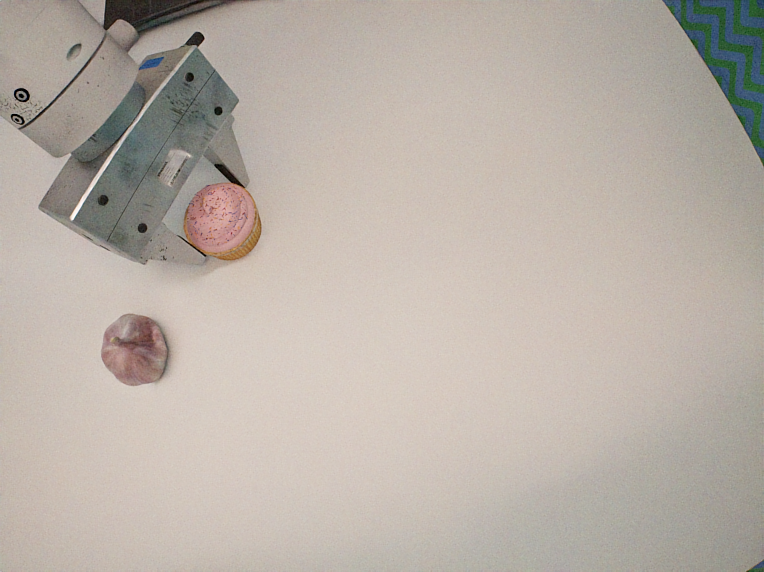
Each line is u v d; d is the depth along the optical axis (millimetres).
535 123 379
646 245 354
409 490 309
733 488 305
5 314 333
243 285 342
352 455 314
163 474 307
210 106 256
